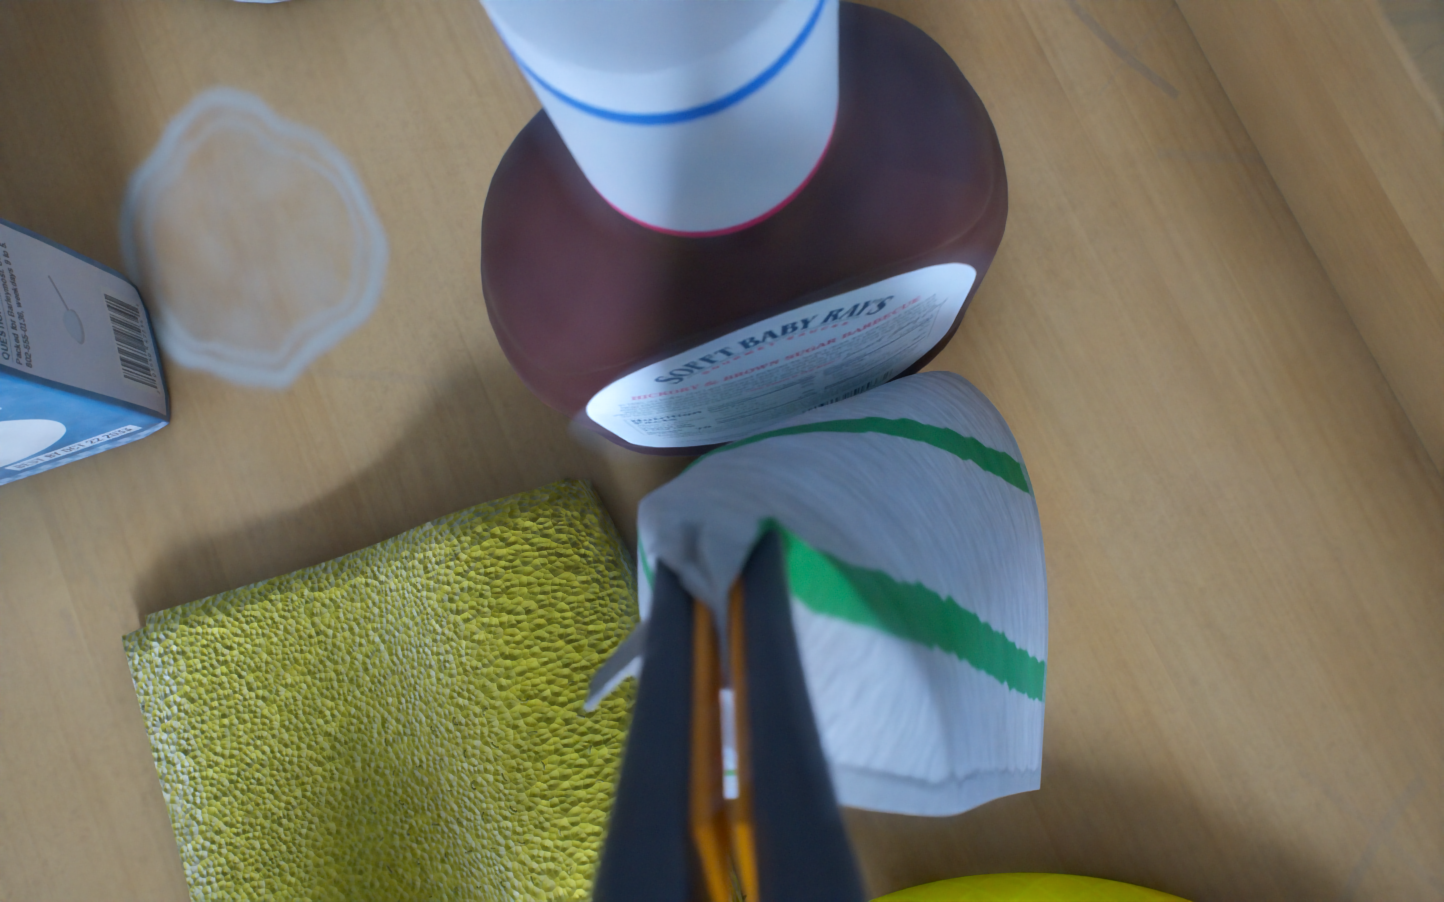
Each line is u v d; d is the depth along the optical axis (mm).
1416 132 276
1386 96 281
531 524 340
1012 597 253
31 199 401
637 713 92
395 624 348
